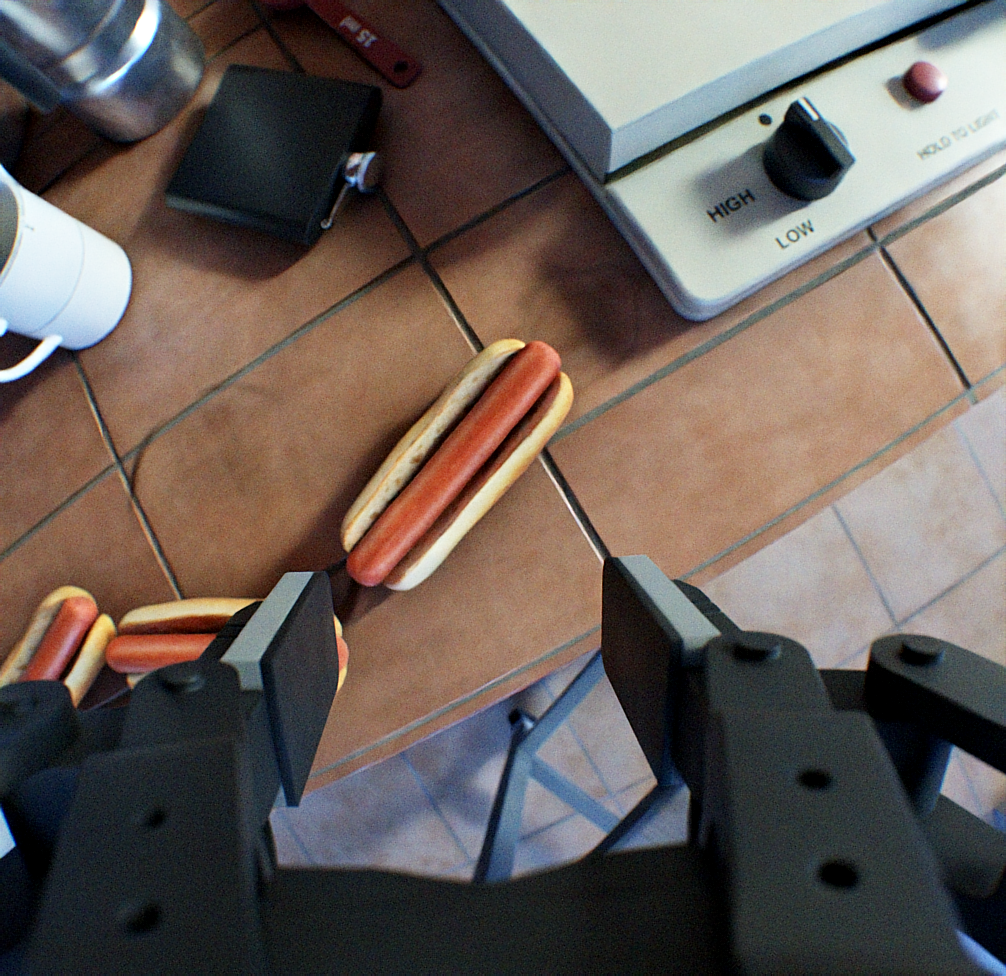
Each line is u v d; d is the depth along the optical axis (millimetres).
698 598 96
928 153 247
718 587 1140
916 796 59
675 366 290
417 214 309
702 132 279
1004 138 243
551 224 299
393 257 309
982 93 243
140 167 335
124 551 325
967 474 1077
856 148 253
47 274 264
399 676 301
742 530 282
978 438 1076
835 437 277
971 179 269
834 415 277
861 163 252
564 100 254
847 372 277
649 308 291
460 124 308
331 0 306
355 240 313
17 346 342
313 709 90
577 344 295
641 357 291
